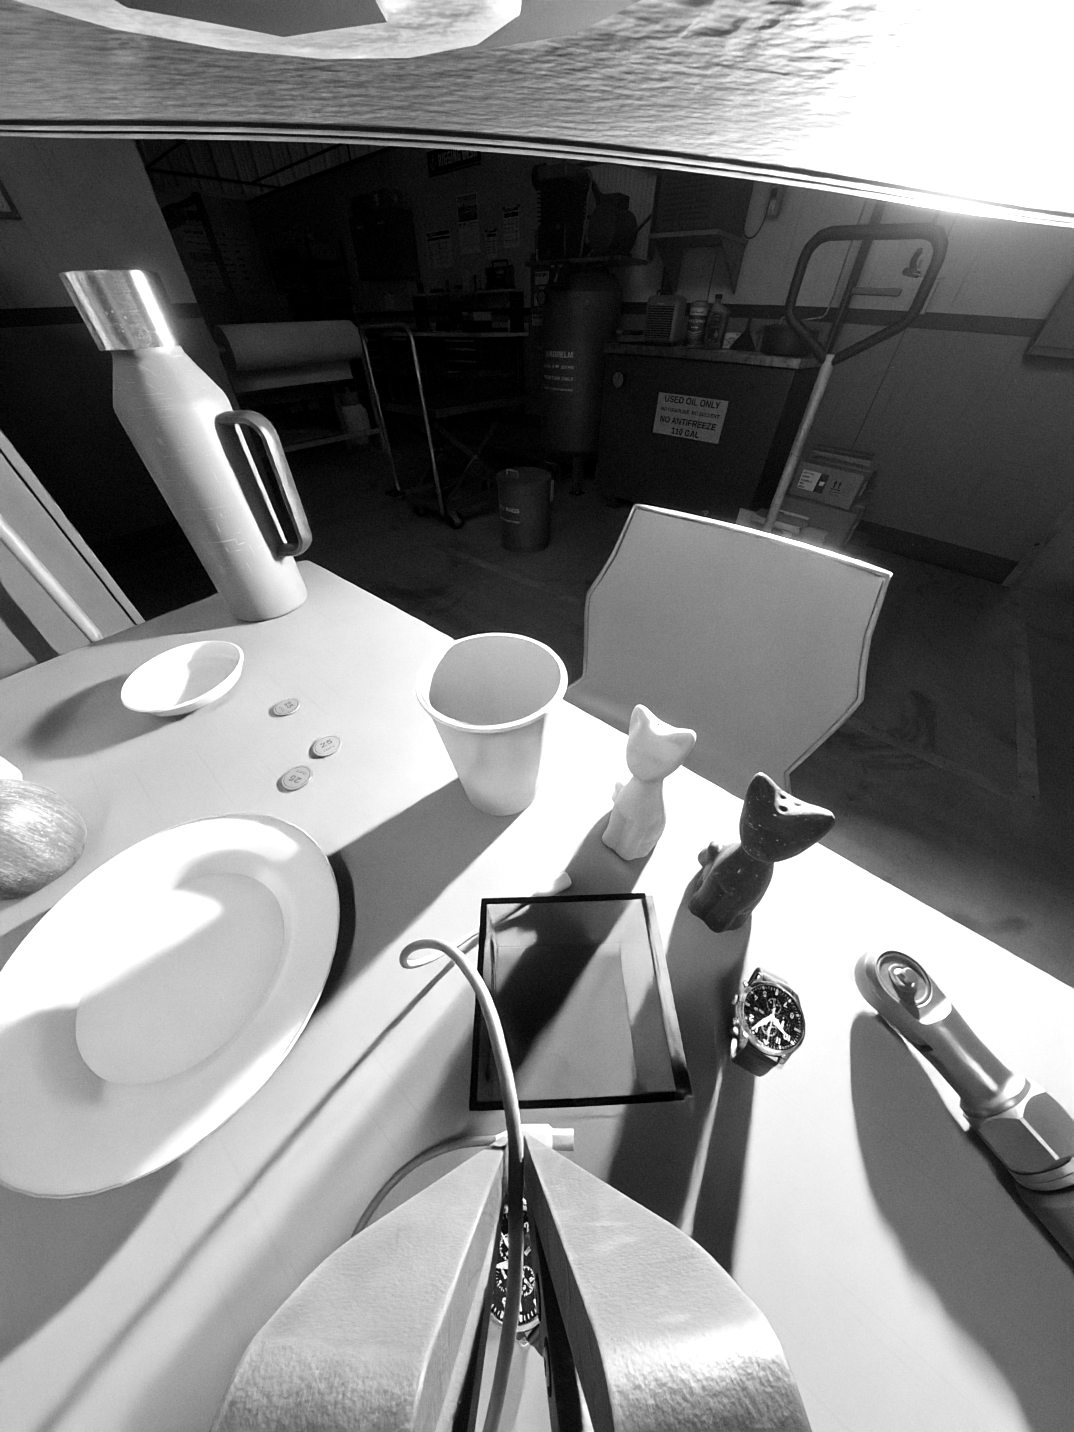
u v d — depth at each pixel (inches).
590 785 12.70
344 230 191.54
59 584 24.76
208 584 81.47
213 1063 7.33
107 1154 6.29
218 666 16.15
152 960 8.84
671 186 73.16
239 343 103.41
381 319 209.25
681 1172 6.85
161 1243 6.08
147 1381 5.16
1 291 60.40
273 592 18.29
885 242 70.14
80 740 13.68
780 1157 6.97
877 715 56.60
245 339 104.05
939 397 77.13
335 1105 7.41
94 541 83.75
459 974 9.06
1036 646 69.94
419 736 14.01
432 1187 2.81
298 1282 5.88
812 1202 6.56
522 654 10.82
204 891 9.98
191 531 15.69
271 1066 7.20
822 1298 5.83
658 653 26.66
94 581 28.57
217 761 13.13
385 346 188.65
